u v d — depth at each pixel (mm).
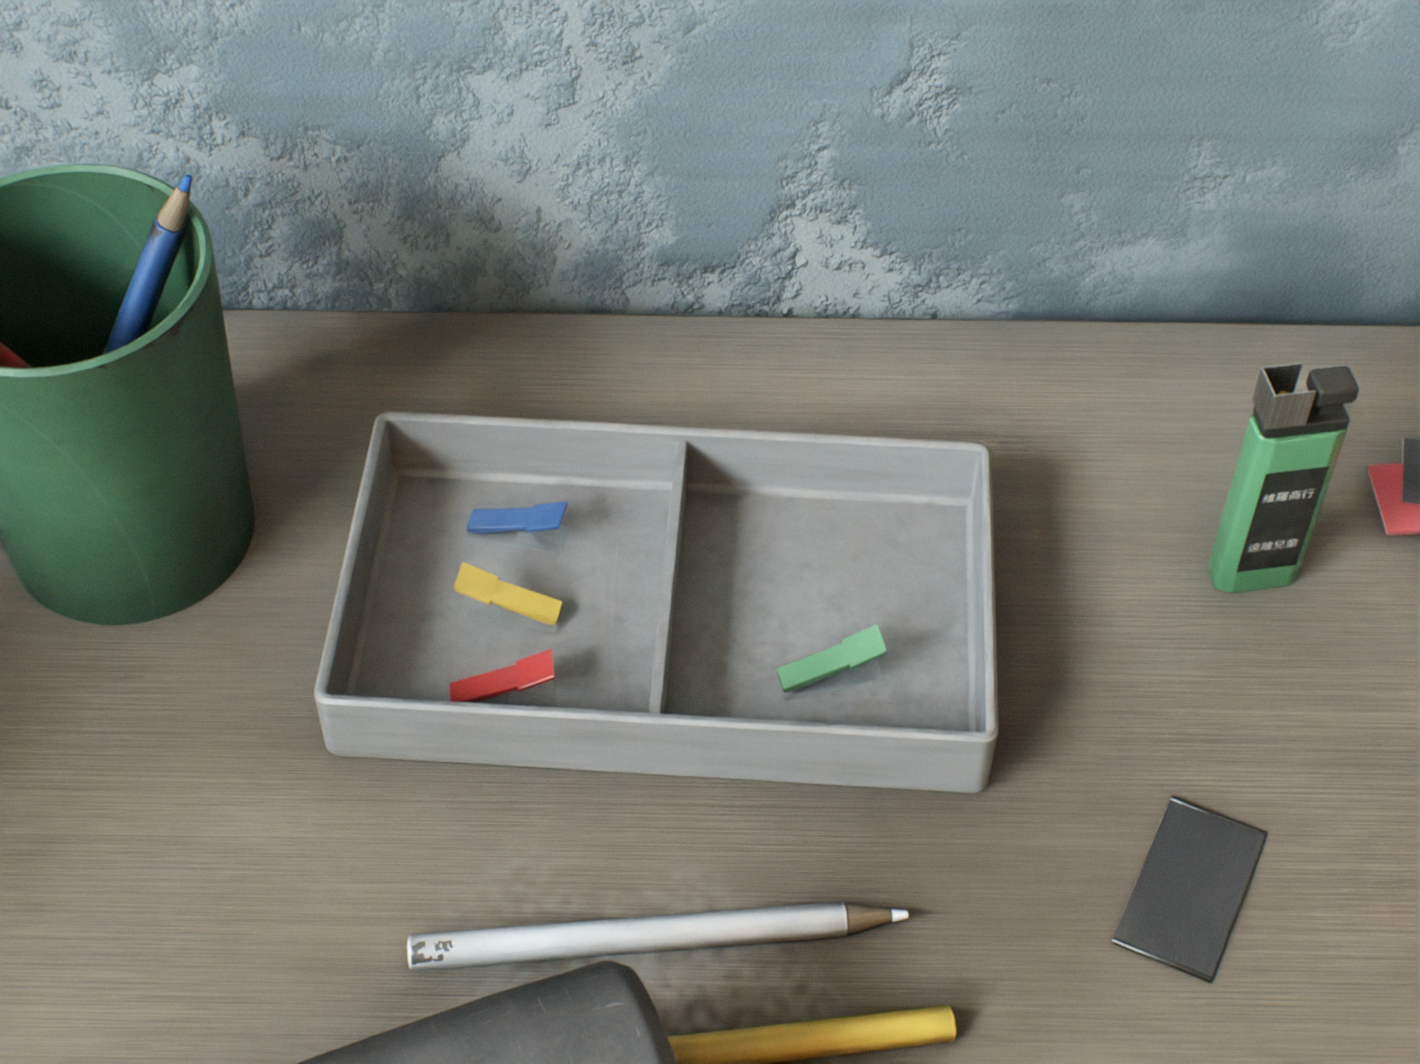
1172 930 531
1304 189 642
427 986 521
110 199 565
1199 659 586
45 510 552
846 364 656
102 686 577
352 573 572
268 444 633
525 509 602
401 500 616
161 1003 518
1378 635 591
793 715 569
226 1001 518
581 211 653
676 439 606
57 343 595
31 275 577
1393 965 527
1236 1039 514
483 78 615
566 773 561
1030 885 540
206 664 582
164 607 590
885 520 612
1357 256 662
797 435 603
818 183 643
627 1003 455
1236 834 549
